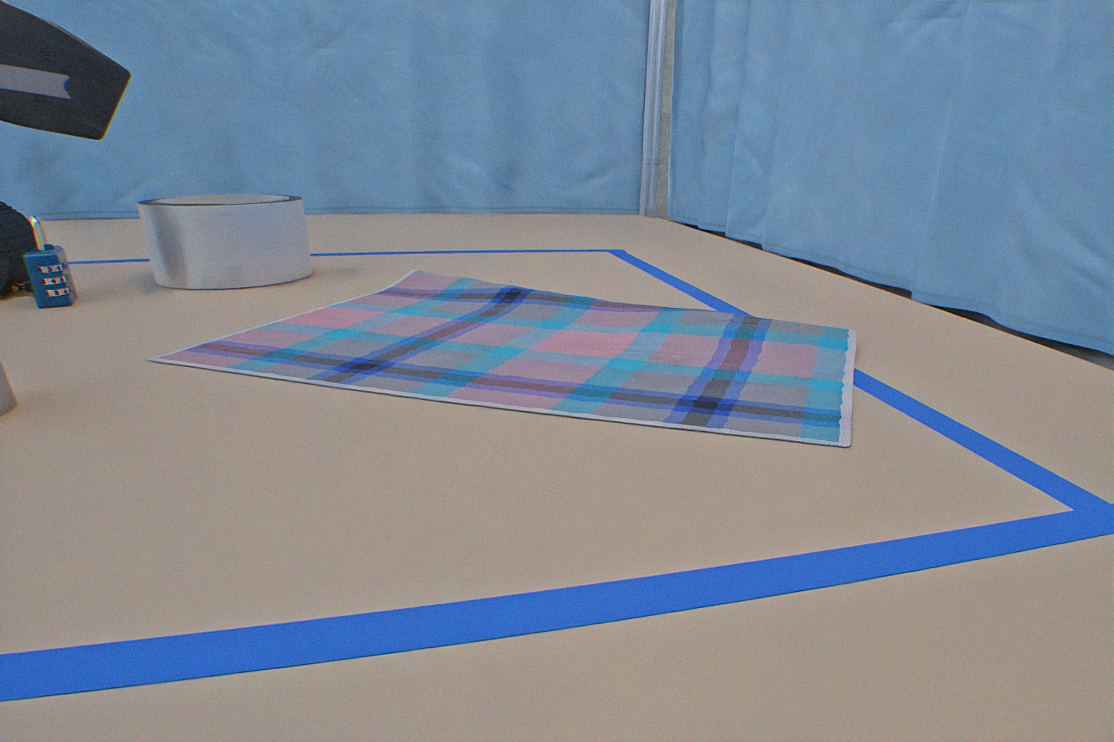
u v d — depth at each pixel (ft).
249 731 0.439
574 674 0.517
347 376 1.099
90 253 2.119
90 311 1.429
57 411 0.913
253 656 0.505
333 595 0.585
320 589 0.591
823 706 0.499
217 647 0.510
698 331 1.381
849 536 0.730
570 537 0.699
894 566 0.678
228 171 3.143
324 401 1.002
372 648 0.526
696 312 1.492
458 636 0.547
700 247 2.711
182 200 1.766
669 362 1.254
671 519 0.744
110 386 1.014
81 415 0.905
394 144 3.278
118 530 0.650
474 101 3.300
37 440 0.824
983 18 1.587
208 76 2.923
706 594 0.621
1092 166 1.444
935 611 0.614
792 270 2.314
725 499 0.792
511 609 0.584
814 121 2.383
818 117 2.367
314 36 2.949
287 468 0.799
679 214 3.598
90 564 0.595
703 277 2.093
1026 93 1.592
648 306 1.557
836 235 2.401
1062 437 1.030
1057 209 1.530
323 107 3.107
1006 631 0.590
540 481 0.808
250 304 1.535
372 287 1.751
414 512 0.725
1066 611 0.620
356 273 1.918
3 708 0.432
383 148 3.287
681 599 0.612
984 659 0.554
